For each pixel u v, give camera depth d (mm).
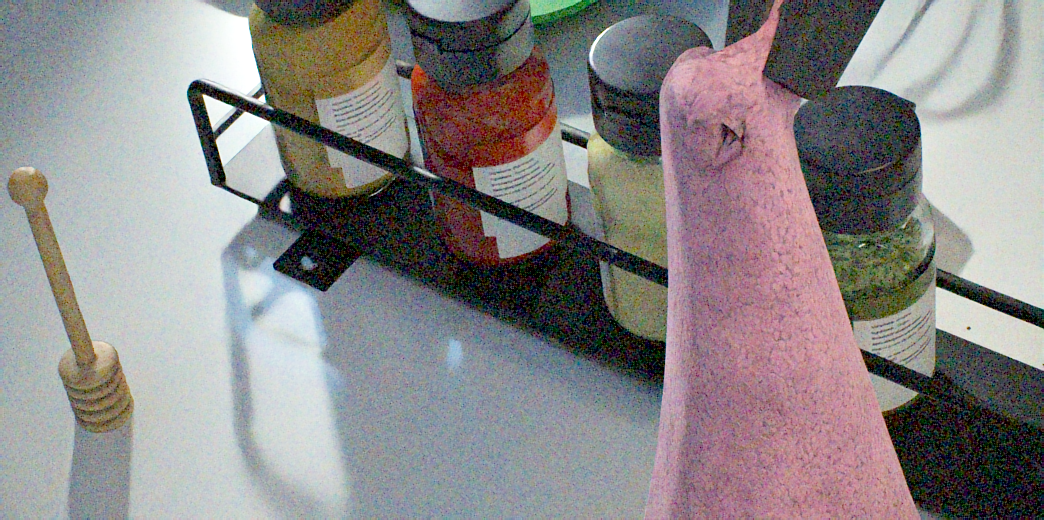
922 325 736
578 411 800
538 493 777
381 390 817
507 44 763
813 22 388
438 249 839
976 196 846
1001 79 886
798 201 405
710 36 923
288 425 811
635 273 755
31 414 829
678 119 408
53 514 796
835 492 430
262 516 785
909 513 450
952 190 850
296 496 789
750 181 400
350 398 816
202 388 827
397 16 954
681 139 411
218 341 842
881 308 719
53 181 911
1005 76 887
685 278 431
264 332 842
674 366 447
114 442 815
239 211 887
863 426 429
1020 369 769
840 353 419
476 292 822
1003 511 731
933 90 887
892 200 696
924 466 747
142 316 855
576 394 805
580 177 877
